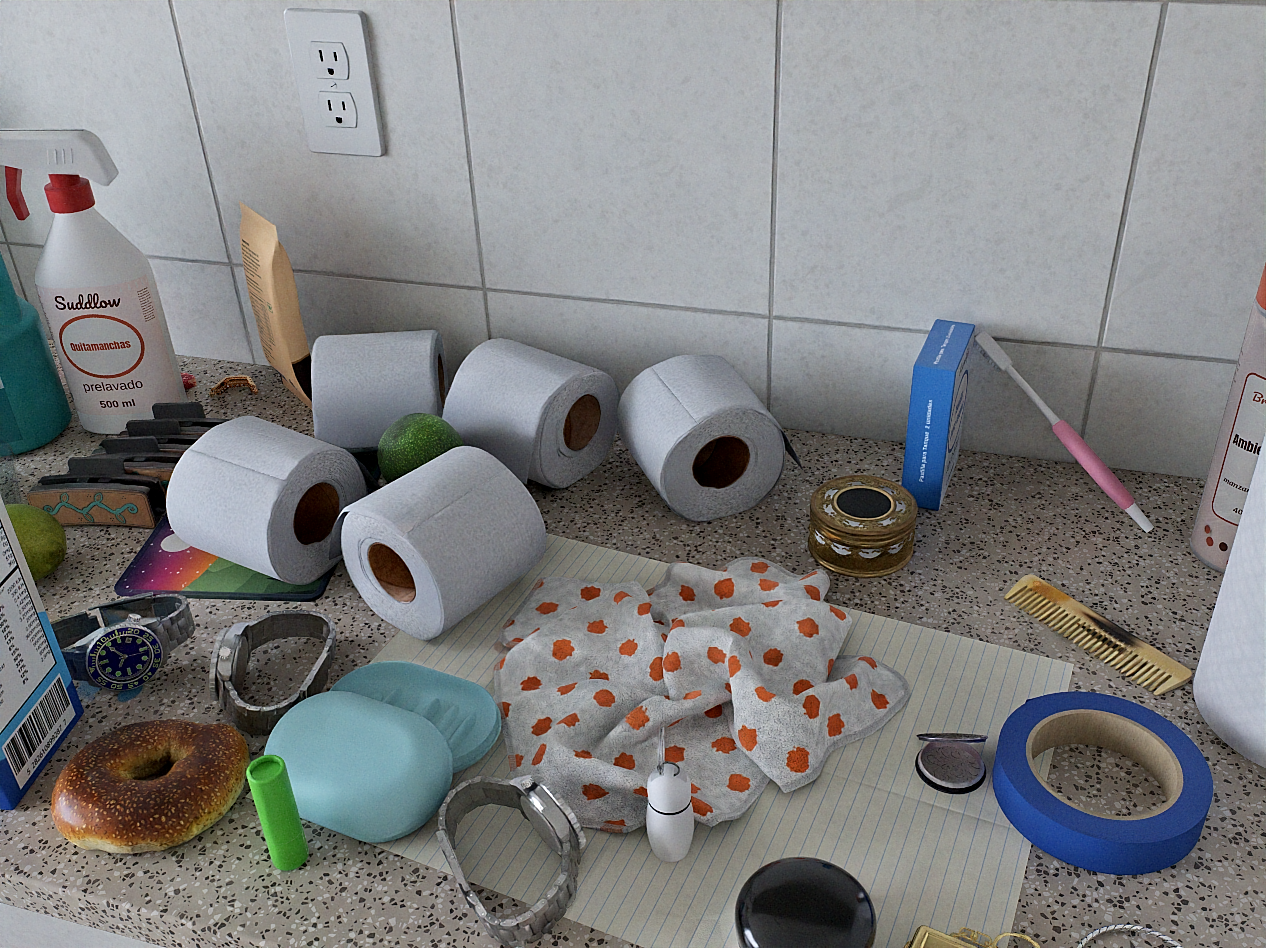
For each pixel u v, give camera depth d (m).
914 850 0.658
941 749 0.717
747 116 0.900
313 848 0.674
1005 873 0.643
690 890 0.642
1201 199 0.838
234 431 0.870
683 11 0.873
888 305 0.947
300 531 0.877
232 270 1.117
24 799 0.713
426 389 0.965
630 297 1.010
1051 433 0.965
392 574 0.825
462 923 0.630
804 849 0.661
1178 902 0.625
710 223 0.954
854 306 0.956
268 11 0.968
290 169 1.041
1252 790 0.684
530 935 0.611
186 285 1.143
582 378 0.935
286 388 1.123
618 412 0.957
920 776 0.700
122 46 1.024
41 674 0.724
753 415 0.885
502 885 0.649
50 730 0.736
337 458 0.859
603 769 0.677
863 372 0.985
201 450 0.858
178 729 0.723
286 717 0.706
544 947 0.616
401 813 0.661
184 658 0.812
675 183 0.945
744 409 0.880
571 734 0.715
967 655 0.786
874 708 0.742
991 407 0.968
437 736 0.689
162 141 1.064
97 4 1.010
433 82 0.959
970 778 0.698
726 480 0.916
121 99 1.053
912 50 0.841
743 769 0.708
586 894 0.642
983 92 0.842
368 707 0.700
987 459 0.979
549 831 0.641
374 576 0.818
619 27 0.892
